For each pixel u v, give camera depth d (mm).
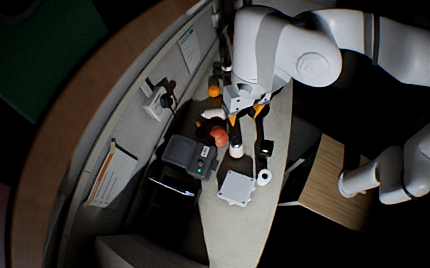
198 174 482
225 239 436
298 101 1684
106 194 367
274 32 136
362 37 132
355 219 376
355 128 1352
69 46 55
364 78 1173
